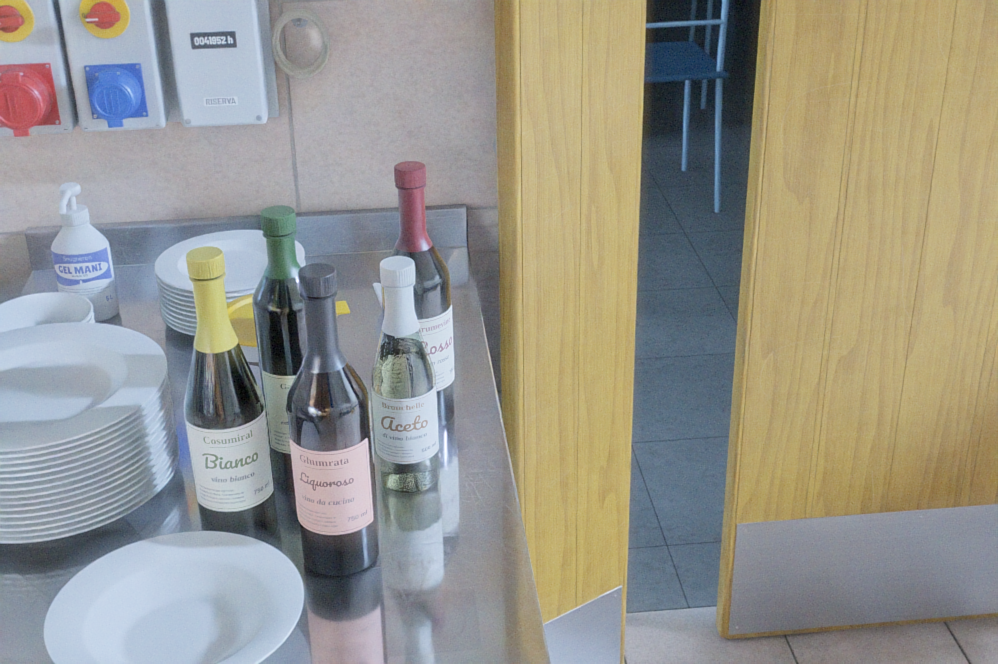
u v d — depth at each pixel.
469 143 1.883
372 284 1.824
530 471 1.970
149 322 1.732
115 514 1.310
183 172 1.859
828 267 2.136
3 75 1.656
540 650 1.156
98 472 1.282
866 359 2.223
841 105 2.011
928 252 2.142
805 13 1.940
